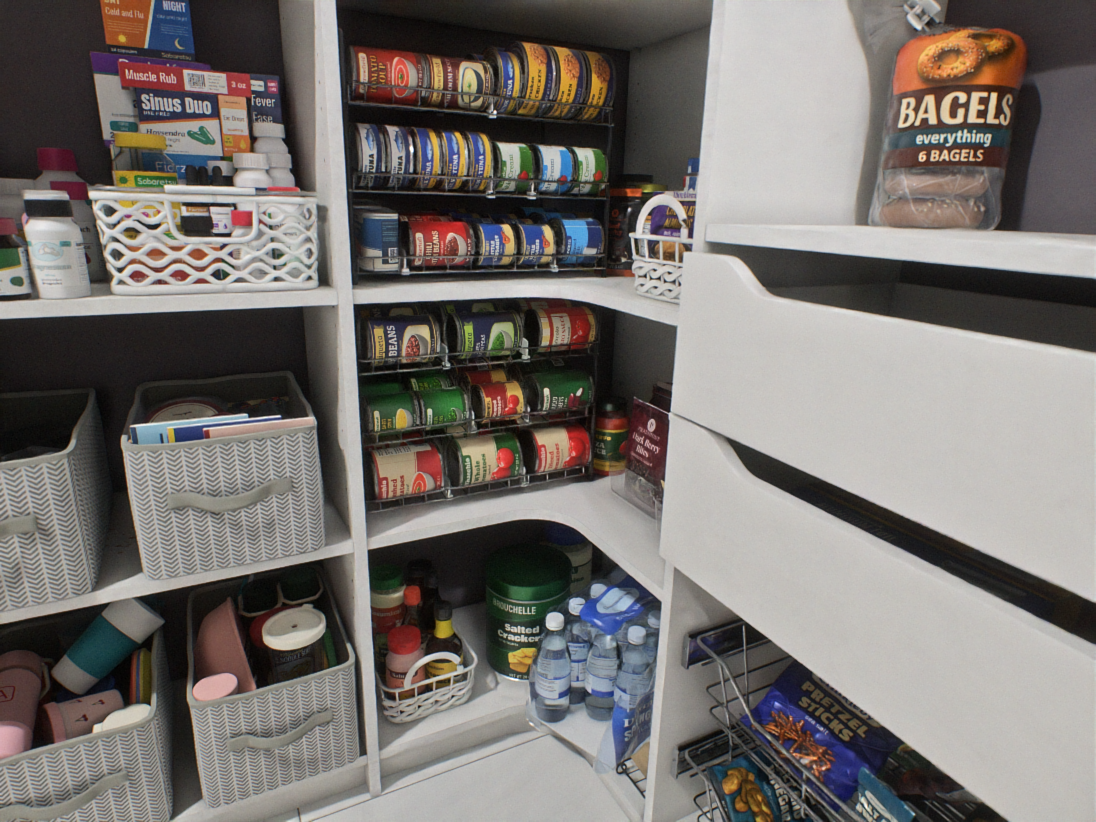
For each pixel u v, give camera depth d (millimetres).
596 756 1175
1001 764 517
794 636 694
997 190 827
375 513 1143
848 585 626
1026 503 480
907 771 843
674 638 942
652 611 1238
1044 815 493
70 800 929
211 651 1110
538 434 1227
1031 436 472
